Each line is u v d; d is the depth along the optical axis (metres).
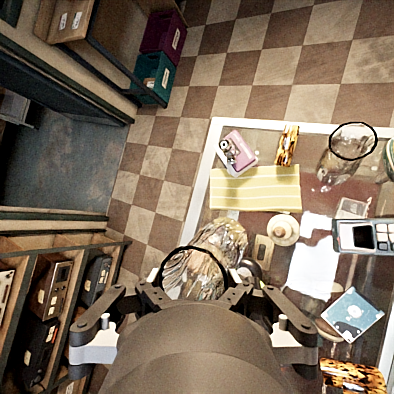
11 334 1.240
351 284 0.863
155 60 1.957
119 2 1.766
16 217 1.450
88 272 1.837
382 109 1.276
